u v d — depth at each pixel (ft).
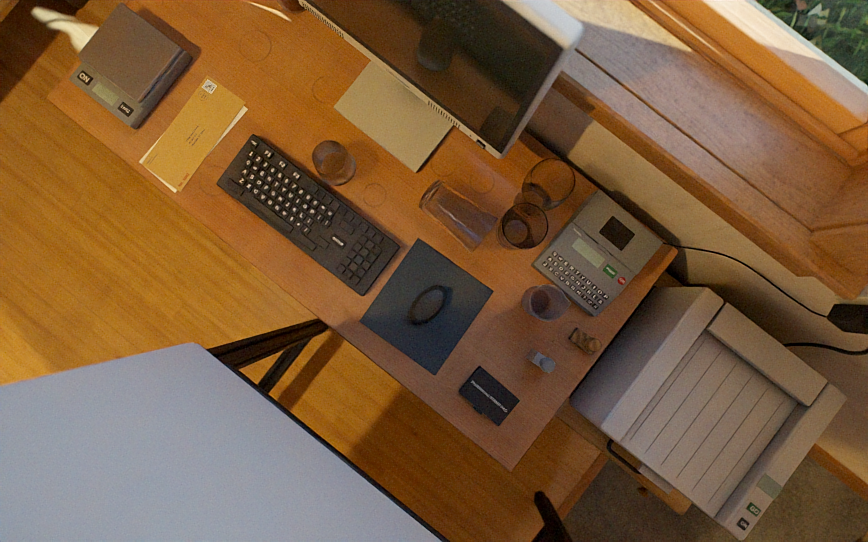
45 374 5.300
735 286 3.007
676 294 2.976
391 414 5.321
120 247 5.370
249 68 2.994
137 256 5.366
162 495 1.368
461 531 5.236
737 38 1.932
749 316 3.260
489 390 2.853
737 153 2.041
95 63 2.842
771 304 2.882
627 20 2.066
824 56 2.136
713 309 2.720
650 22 2.066
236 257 5.369
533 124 2.990
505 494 5.256
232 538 1.411
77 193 5.396
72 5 5.499
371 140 2.975
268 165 2.885
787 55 1.883
